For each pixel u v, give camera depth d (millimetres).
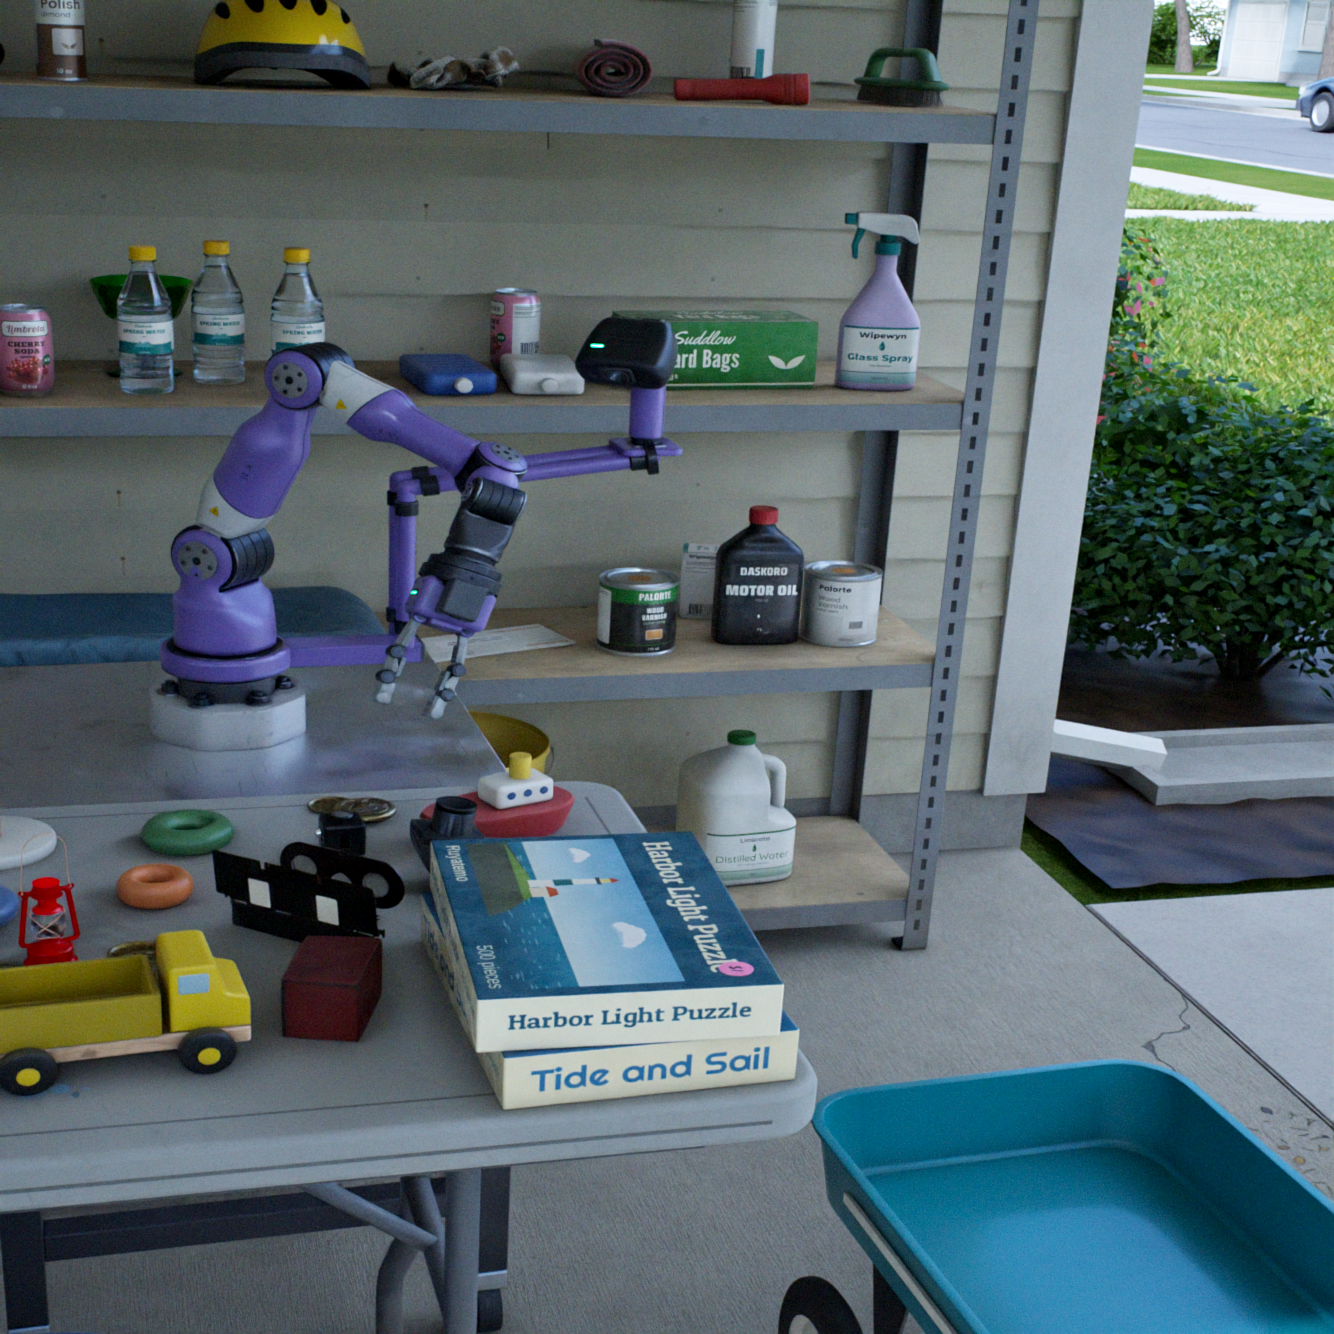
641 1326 2248
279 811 1834
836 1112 2103
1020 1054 2874
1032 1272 1983
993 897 3382
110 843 1750
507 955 1393
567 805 1796
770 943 3181
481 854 1555
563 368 2795
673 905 1481
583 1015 1350
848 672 2967
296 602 2988
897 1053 2862
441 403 2684
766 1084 1406
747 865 3144
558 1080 1361
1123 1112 2208
